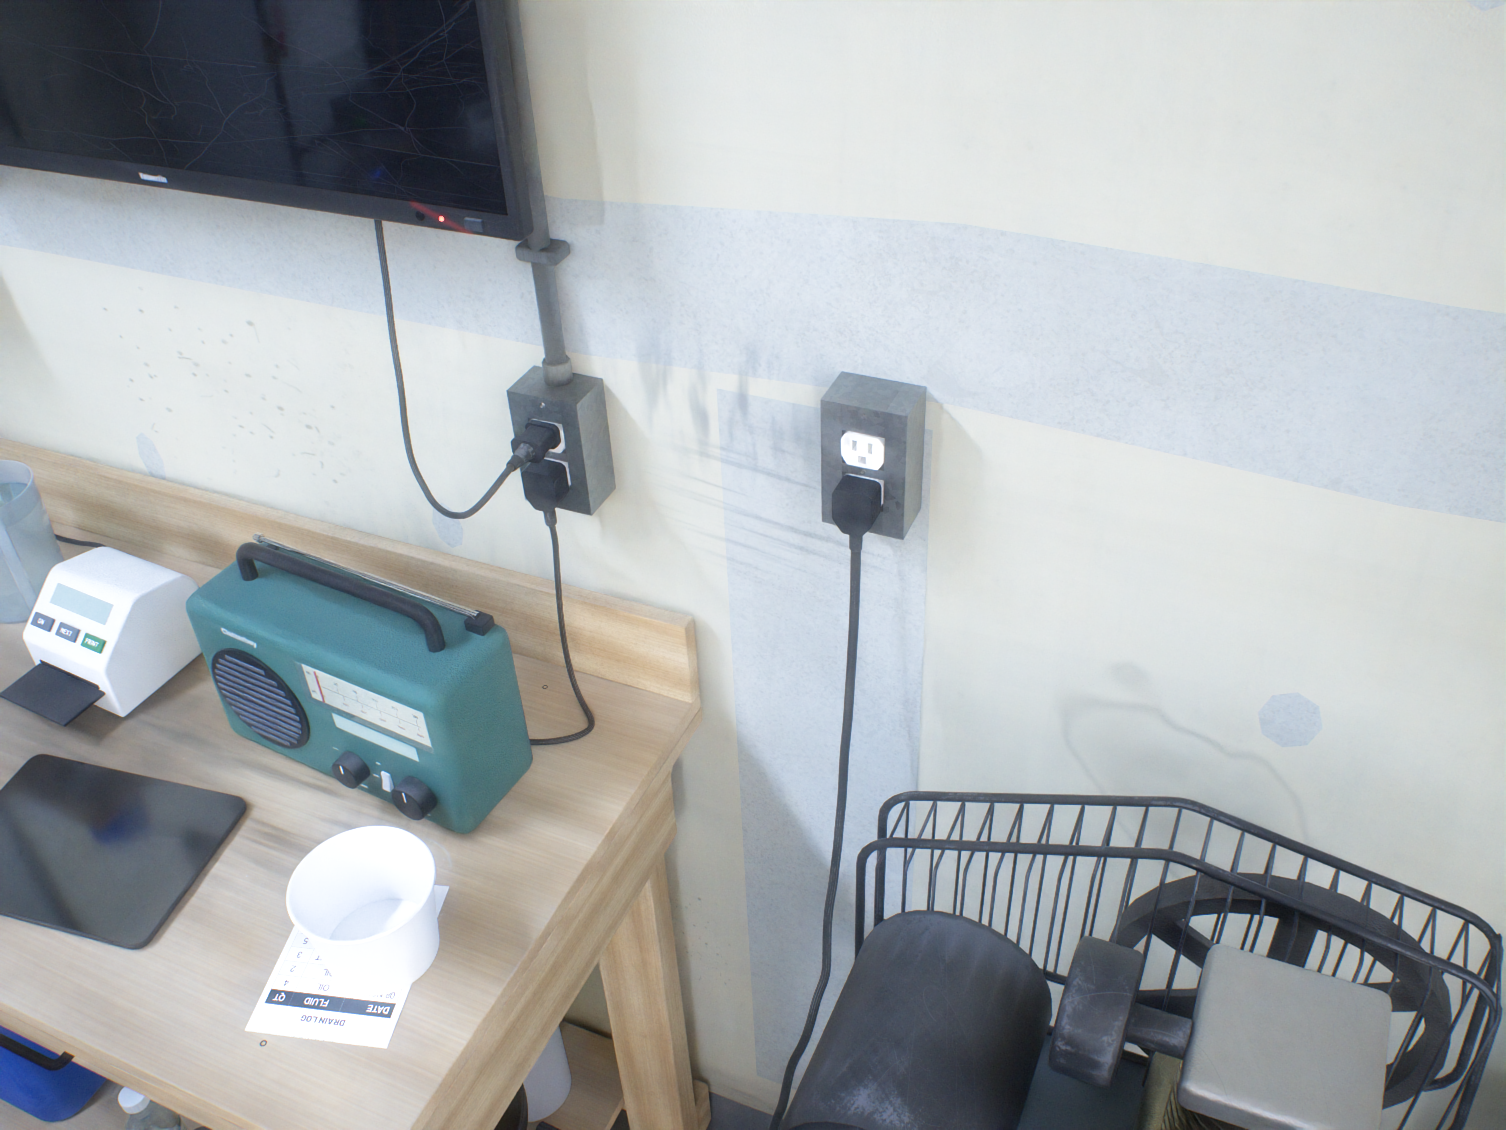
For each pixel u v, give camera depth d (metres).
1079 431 1.013
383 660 1.136
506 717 1.199
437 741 1.129
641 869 1.367
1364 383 0.900
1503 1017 1.180
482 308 1.184
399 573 1.408
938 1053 0.895
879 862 1.005
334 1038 1.054
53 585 1.358
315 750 1.246
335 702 1.174
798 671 1.289
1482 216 0.809
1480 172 0.795
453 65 0.941
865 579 1.187
